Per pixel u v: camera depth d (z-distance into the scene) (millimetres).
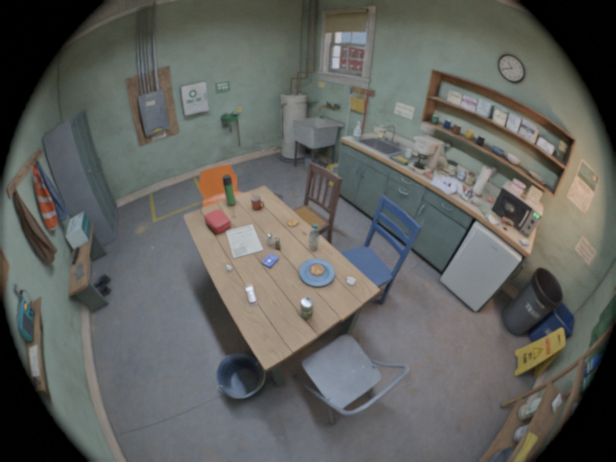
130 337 1610
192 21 2047
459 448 1025
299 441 1203
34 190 1015
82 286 1424
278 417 1330
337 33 2796
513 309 1736
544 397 695
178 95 2728
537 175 1433
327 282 1319
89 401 901
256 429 1246
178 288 2077
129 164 2837
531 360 1290
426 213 2178
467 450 988
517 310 1667
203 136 3405
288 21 2834
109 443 732
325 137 3367
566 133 900
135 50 1830
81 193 1858
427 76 2006
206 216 1625
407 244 1551
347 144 2711
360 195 2899
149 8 1448
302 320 1157
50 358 693
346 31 2427
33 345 483
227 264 1402
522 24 697
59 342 927
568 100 787
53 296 1099
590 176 882
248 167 3985
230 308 1179
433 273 2367
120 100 2173
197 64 2587
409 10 1631
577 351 832
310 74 3456
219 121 3416
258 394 1447
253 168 3957
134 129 2589
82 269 1543
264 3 2392
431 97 1909
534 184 1530
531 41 765
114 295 1899
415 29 1753
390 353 1721
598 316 716
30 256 855
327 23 2573
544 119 1151
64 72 1118
